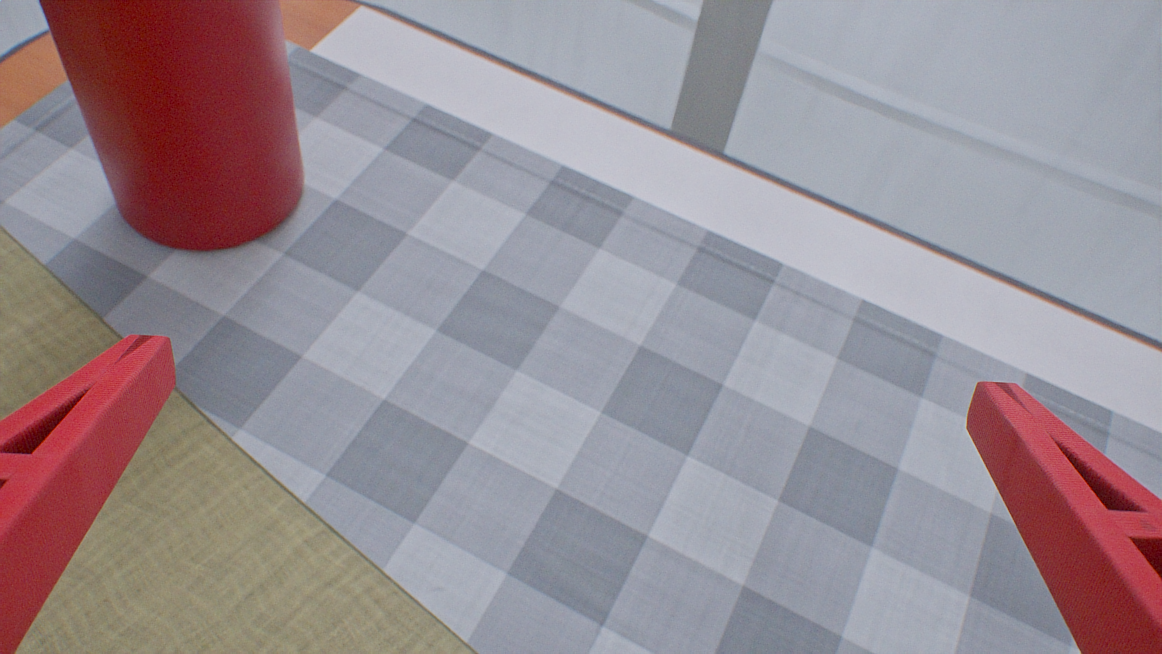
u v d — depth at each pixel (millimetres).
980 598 244
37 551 80
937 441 270
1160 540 84
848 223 318
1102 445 276
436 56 343
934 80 432
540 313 280
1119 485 90
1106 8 377
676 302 289
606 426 261
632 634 228
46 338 254
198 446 241
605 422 261
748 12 448
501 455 252
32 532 79
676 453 258
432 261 287
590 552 239
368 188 301
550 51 523
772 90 474
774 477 257
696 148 332
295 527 232
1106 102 403
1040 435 97
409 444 251
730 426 265
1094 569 83
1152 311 464
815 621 235
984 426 105
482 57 347
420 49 345
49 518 82
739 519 249
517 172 313
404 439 251
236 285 274
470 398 261
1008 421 100
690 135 517
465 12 531
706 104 497
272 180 271
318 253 284
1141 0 370
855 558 246
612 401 265
